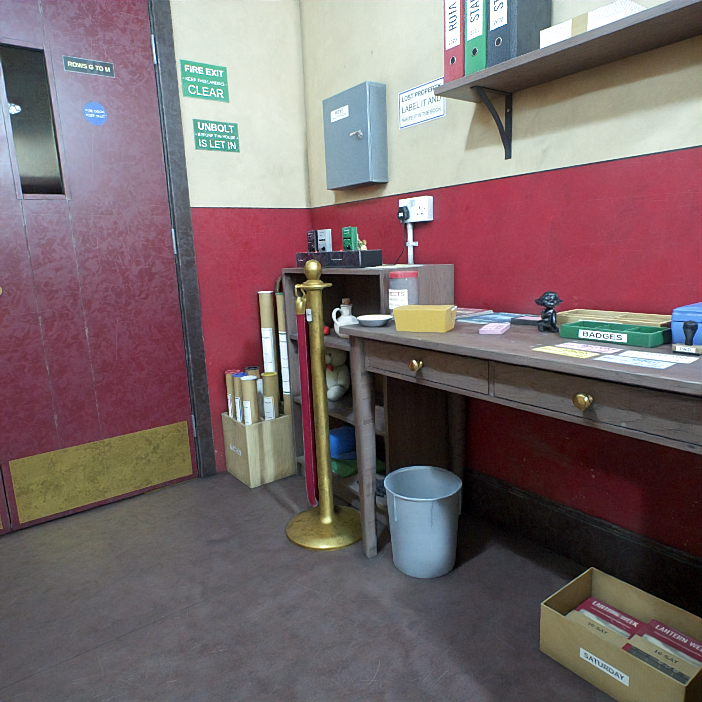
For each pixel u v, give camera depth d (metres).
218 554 1.786
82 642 1.403
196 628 1.437
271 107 2.378
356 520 1.906
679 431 0.904
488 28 1.415
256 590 1.587
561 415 1.085
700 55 1.205
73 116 1.926
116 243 2.068
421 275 1.799
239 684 1.244
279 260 2.502
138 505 2.165
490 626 1.396
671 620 1.263
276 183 2.441
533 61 1.327
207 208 2.264
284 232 2.498
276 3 2.328
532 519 1.761
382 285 1.709
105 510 2.135
